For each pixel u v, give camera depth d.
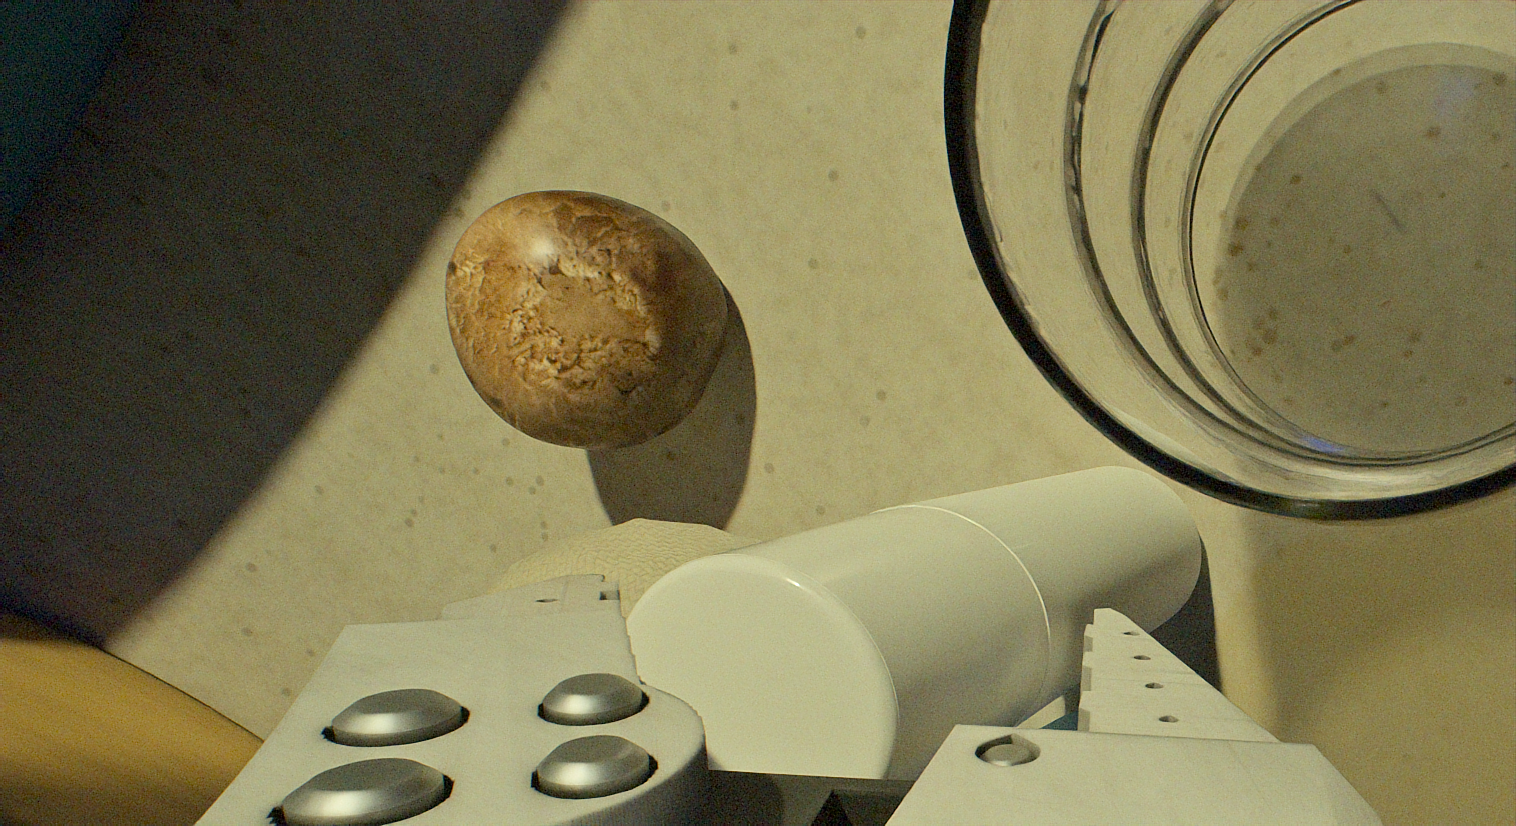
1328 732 0.217
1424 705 0.212
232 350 0.247
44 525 0.265
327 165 0.231
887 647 0.105
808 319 0.218
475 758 0.061
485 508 0.245
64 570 0.268
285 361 0.245
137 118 0.236
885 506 0.225
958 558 0.125
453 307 0.197
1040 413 0.213
